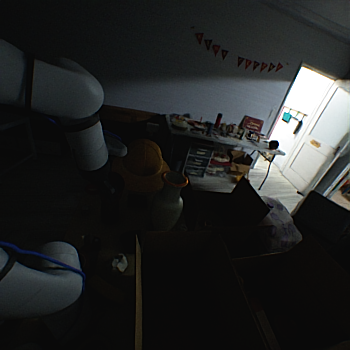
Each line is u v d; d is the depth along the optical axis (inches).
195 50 85.43
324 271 22.62
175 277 23.85
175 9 73.92
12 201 57.41
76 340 15.54
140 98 96.03
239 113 109.04
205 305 19.04
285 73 97.32
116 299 18.43
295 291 25.45
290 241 38.98
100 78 86.56
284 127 151.26
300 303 24.44
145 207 35.11
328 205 47.91
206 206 52.60
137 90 93.29
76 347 15.45
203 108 104.40
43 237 49.88
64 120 10.72
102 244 25.69
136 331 10.61
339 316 20.16
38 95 7.10
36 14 68.36
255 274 31.71
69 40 74.64
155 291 21.47
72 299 10.38
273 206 44.88
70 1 67.51
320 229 46.45
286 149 146.80
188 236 19.77
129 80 89.63
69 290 9.86
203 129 89.19
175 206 26.09
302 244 26.42
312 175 113.69
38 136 80.53
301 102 133.82
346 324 19.56
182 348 16.93
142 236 29.03
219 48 86.10
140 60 84.76
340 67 99.08
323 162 106.54
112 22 73.40
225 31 81.65
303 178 121.02
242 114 109.67
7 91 6.32
